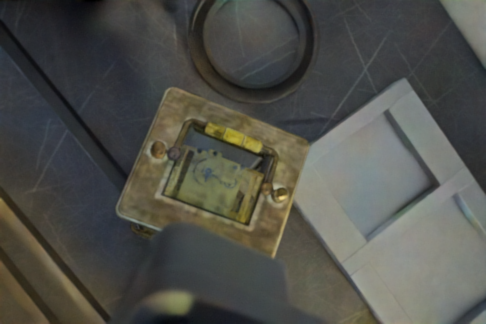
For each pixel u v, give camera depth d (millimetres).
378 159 360
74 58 336
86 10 338
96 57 338
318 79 362
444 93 378
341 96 365
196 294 55
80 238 334
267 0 358
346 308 362
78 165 335
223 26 352
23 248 328
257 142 225
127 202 213
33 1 333
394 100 350
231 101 352
